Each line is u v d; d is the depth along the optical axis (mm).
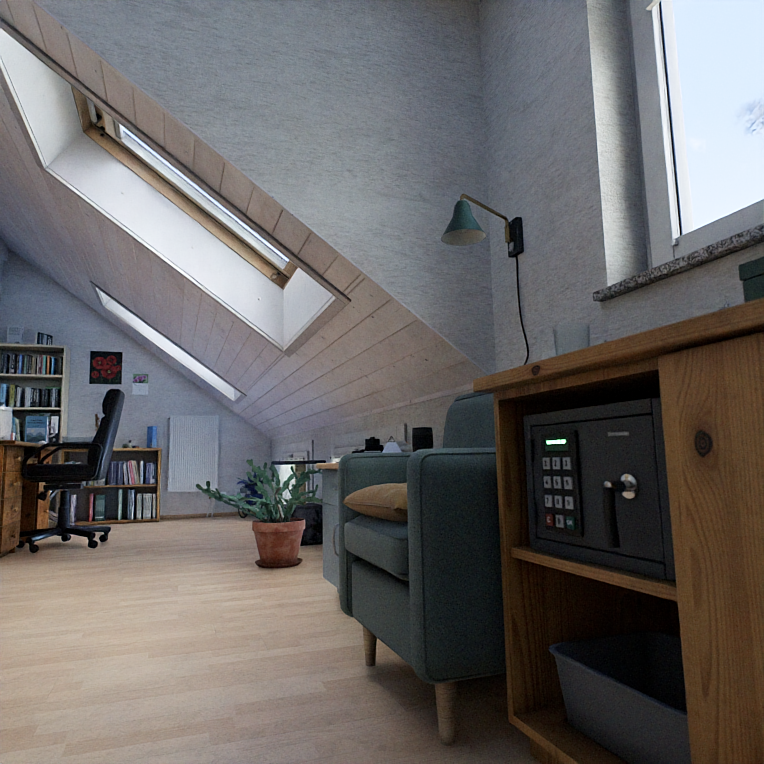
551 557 1043
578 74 1674
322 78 1988
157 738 1250
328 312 2410
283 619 2173
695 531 720
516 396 1139
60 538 4768
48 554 3911
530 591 1171
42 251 5125
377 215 1989
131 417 6279
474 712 1345
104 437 4268
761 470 641
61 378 5962
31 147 2837
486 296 2090
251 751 1185
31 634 2048
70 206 3375
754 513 648
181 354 5791
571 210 1690
